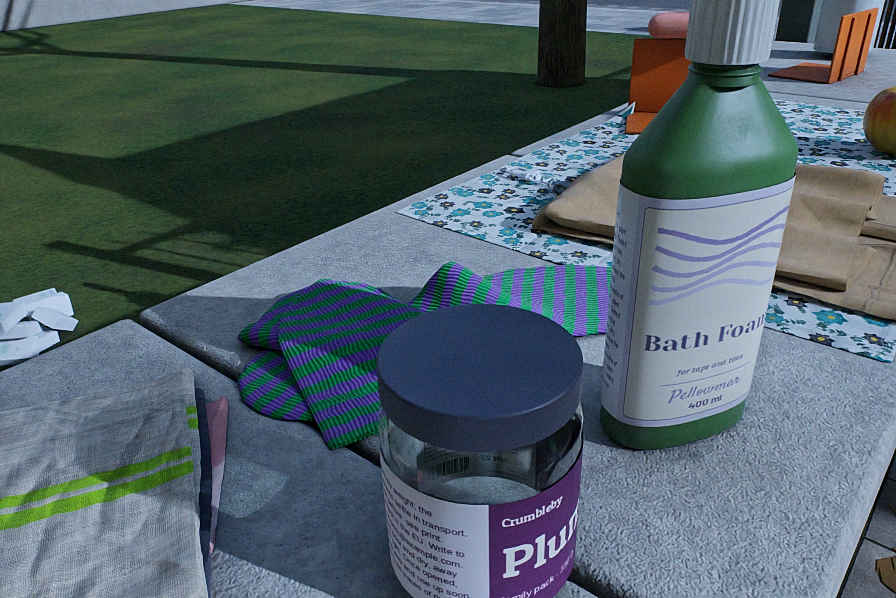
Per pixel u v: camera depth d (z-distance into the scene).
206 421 0.350
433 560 0.229
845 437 0.334
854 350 0.397
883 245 0.494
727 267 0.287
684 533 0.286
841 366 0.385
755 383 0.374
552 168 0.696
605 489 0.309
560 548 0.237
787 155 0.275
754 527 0.288
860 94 0.927
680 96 0.267
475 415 0.199
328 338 0.394
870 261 0.482
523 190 0.642
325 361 0.381
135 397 0.373
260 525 0.297
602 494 0.306
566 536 0.238
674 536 0.285
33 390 0.389
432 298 0.441
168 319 0.455
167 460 0.314
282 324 0.410
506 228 0.567
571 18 4.553
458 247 0.540
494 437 0.201
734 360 0.315
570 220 0.539
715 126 0.262
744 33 0.248
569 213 0.544
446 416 0.200
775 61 1.140
